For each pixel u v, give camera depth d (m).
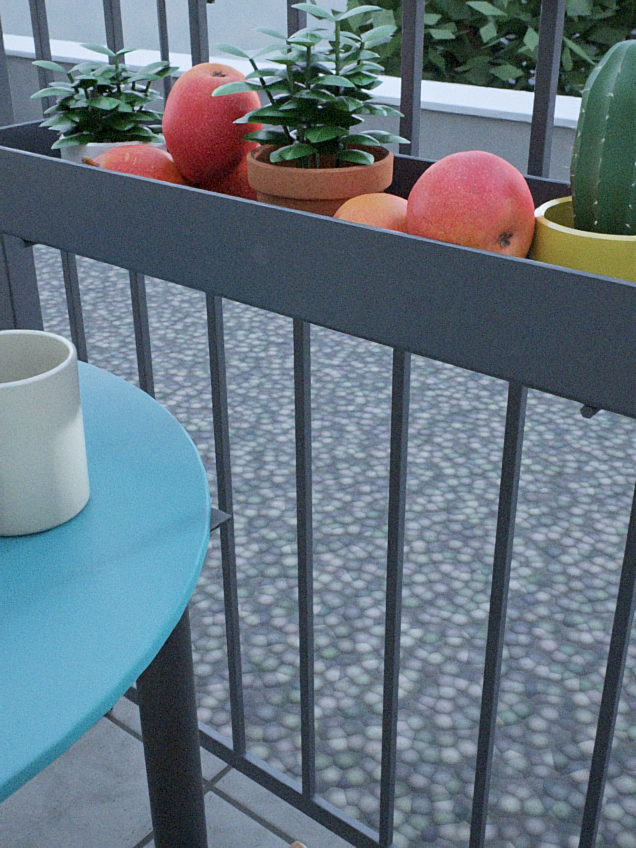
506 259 0.519
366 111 0.644
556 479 2.047
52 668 0.473
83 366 0.782
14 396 0.530
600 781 0.871
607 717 0.840
